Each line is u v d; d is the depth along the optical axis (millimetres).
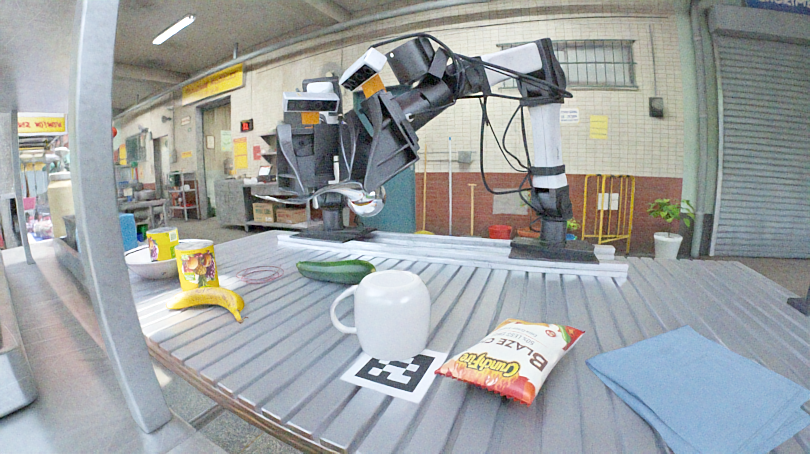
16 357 114
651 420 212
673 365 281
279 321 460
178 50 4588
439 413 272
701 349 296
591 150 3294
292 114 527
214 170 6950
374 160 392
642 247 3194
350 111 436
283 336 417
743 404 192
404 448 242
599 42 3037
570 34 3153
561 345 302
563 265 631
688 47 2611
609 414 239
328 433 245
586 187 3144
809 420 142
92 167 112
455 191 4021
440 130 3975
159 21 3437
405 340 356
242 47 5029
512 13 3368
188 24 3752
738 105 2456
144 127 6601
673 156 2908
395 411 277
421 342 372
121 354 123
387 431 250
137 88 6131
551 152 629
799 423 145
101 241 117
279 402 281
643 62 2874
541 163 651
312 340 420
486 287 619
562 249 665
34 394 120
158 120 6728
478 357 301
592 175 3112
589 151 3305
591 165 3320
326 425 266
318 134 484
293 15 4094
